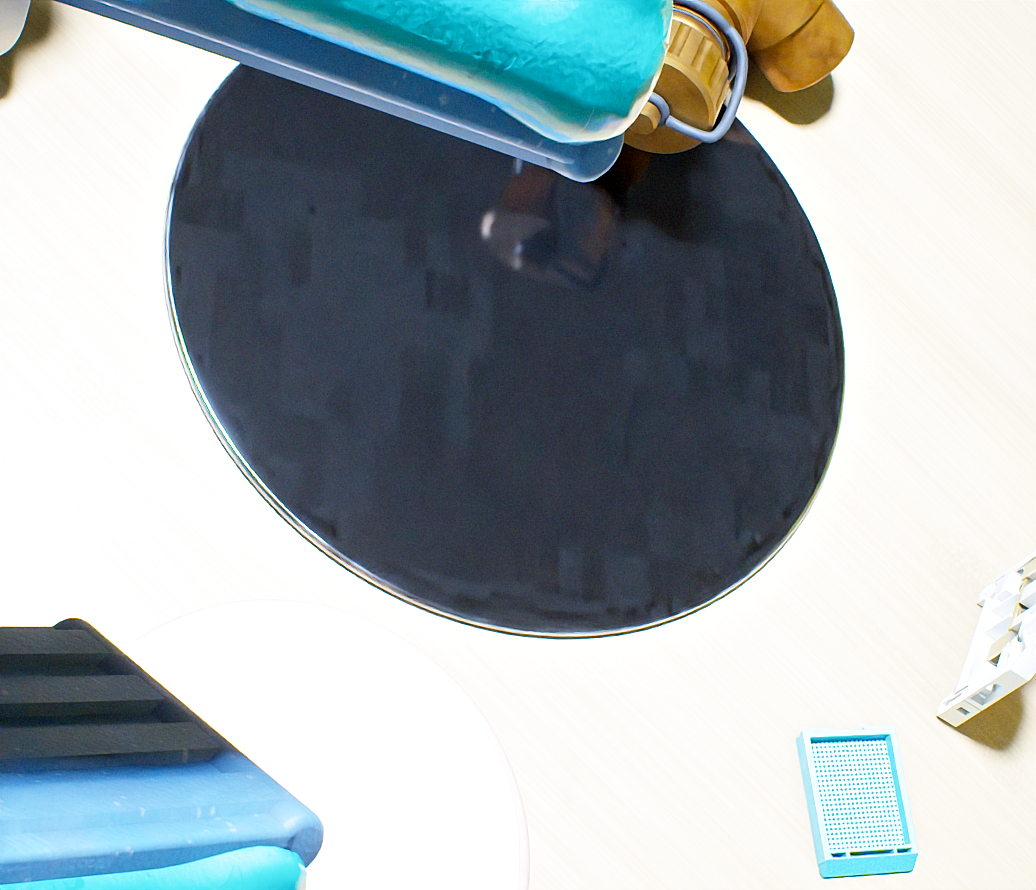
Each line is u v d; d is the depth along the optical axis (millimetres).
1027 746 603
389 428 567
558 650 562
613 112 111
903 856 569
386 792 461
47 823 109
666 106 584
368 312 579
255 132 589
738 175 644
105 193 568
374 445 563
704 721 569
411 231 594
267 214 580
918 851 576
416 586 551
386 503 558
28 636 130
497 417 580
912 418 635
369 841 455
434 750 469
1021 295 670
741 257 632
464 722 474
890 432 630
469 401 579
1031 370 659
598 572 572
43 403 537
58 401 539
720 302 623
